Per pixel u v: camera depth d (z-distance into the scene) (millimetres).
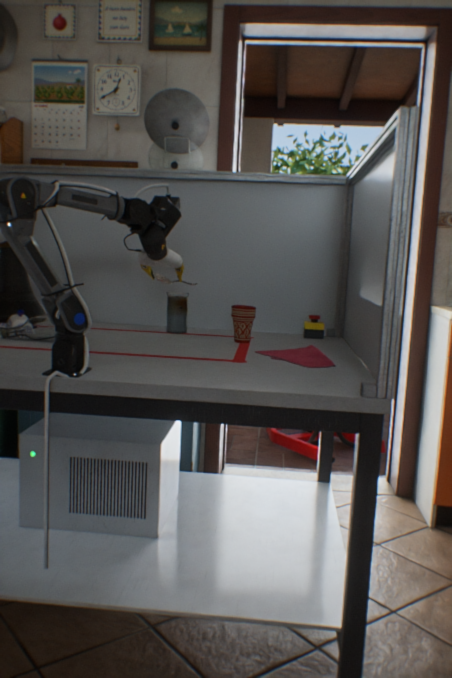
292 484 2310
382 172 1587
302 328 2338
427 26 2619
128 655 1662
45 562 1350
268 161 6314
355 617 1365
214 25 2693
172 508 2041
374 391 1288
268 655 1690
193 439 2672
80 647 1686
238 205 2300
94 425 1944
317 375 1515
